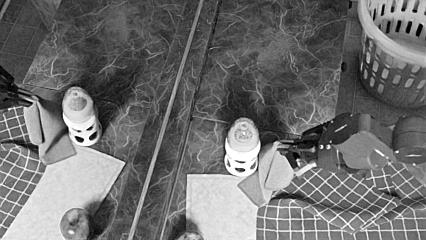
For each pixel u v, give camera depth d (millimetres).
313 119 1428
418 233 1288
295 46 1534
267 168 1261
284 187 1299
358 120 998
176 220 1301
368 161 1035
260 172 1277
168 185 1290
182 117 1374
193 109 1442
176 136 1350
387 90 2495
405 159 1007
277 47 1531
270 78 1485
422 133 984
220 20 1574
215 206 1313
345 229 1277
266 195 1297
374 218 1294
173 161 1319
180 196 1329
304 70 1497
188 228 1288
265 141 1398
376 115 2560
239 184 1336
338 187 1337
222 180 1344
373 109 2575
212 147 1389
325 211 1286
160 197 1277
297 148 1157
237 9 1593
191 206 1313
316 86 1474
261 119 1427
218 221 1296
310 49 1529
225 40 1542
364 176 1355
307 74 1491
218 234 1282
